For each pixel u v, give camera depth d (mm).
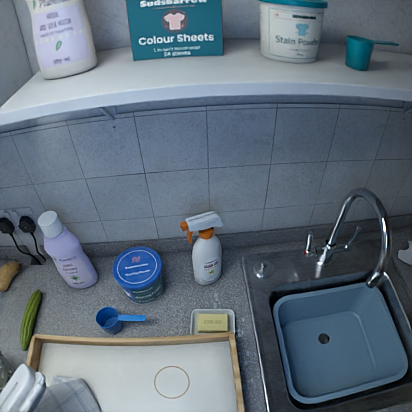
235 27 488
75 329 708
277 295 831
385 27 477
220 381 585
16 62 436
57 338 627
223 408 538
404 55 497
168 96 332
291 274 816
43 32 333
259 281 806
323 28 488
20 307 747
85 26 354
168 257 883
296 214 834
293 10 328
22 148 614
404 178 767
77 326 715
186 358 629
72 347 642
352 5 450
